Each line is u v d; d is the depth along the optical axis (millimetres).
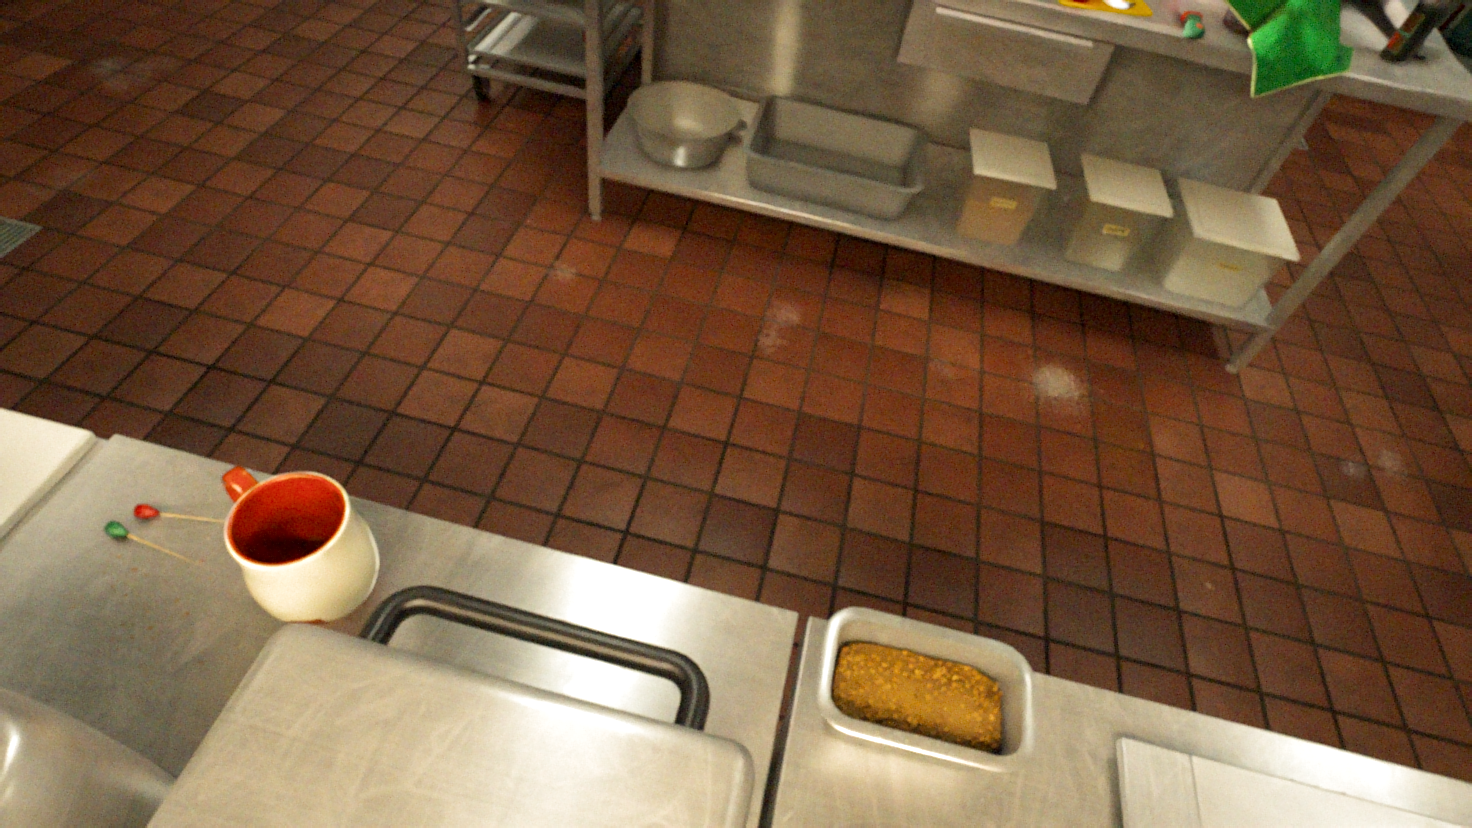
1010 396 2214
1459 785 684
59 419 1802
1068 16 1736
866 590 1766
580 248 2405
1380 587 1938
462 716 481
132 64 2772
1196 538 1969
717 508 1860
